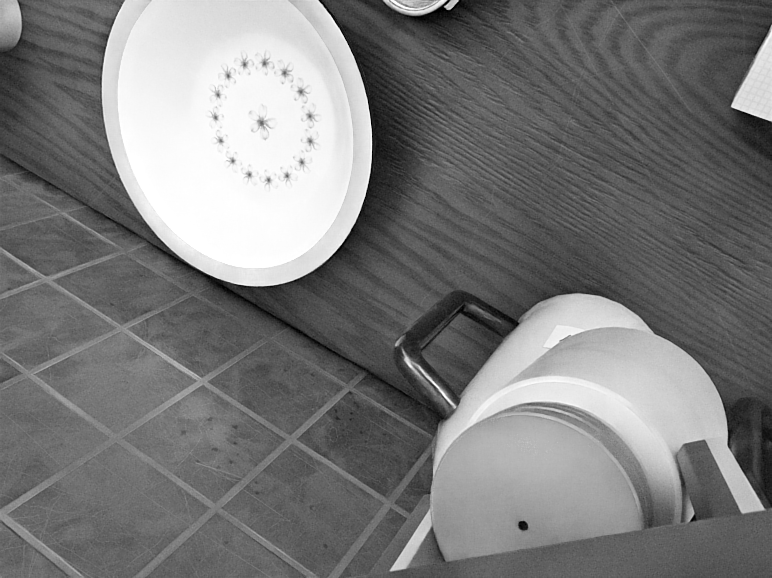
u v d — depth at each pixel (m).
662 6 0.351
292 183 0.488
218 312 0.533
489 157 0.420
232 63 0.477
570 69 0.382
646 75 0.365
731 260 0.376
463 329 0.470
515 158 0.413
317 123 0.462
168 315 0.511
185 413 0.432
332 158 0.461
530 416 0.120
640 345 0.187
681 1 0.347
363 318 0.506
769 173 0.354
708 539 0.072
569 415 0.124
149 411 0.424
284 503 0.395
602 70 0.374
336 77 0.406
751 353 0.388
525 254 0.431
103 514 0.354
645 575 0.070
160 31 0.462
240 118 0.490
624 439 0.128
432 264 0.464
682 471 0.124
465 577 0.080
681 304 0.397
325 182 0.466
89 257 0.543
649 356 0.178
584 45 0.374
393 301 0.488
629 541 0.076
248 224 0.500
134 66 0.475
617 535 0.078
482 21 0.395
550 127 0.397
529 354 0.343
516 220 0.426
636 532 0.078
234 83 0.482
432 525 0.129
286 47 0.453
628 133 0.379
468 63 0.407
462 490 0.122
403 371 0.334
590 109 0.384
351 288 0.502
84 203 0.611
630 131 0.378
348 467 0.434
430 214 0.452
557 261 0.422
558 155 0.401
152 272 0.552
